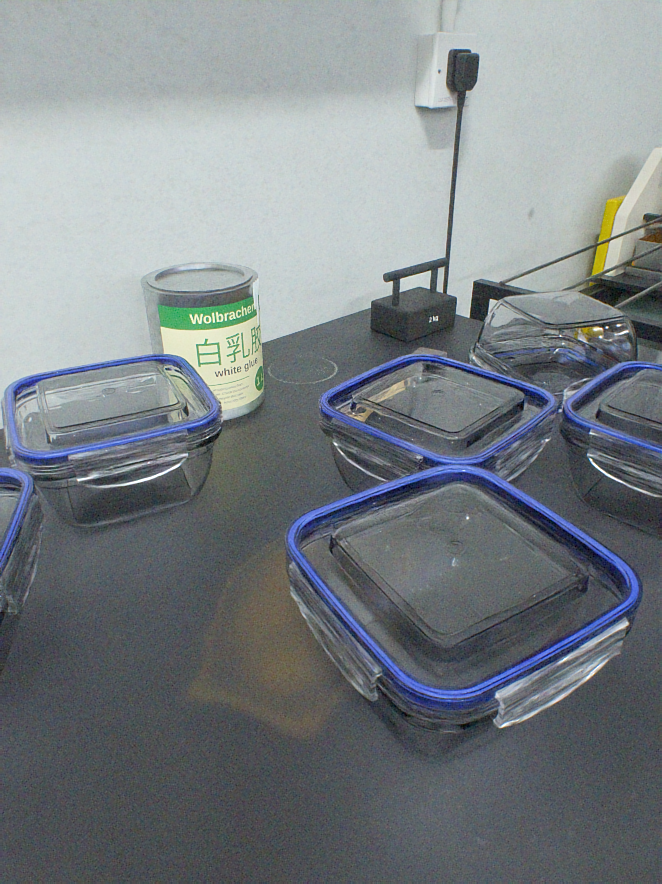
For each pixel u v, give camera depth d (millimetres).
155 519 502
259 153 731
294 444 602
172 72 629
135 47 597
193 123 664
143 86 615
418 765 324
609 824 299
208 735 339
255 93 700
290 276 831
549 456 581
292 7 693
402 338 823
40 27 539
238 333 608
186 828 298
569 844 291
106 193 628
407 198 930
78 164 600
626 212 1247
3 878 280
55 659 384
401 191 916
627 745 334
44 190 588
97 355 685
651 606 419
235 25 656
